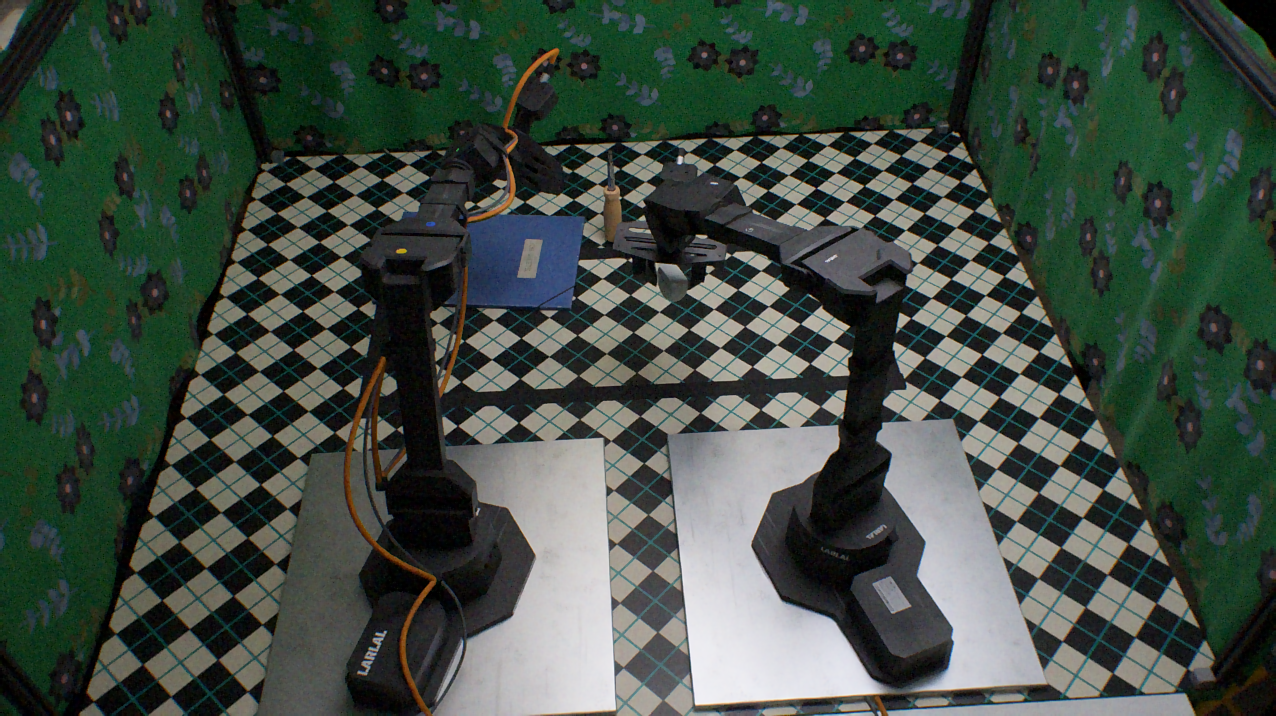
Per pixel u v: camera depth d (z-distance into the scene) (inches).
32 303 47.04
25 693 42.29
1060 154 63.92
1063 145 63.45
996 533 54.15
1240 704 80.05
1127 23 54.79
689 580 51.92
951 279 67.99
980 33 73.88
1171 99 51.18
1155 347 54.22
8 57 44.77
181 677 49.11
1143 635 50.00
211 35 70.44
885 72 76.89
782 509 54.42
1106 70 57.40
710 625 50.16
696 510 54.88
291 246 71.20
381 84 75.40
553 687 48.04
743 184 75.49
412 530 49.32
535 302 66.46
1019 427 59.14
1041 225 67.30
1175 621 50.51
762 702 47.47
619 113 77.96
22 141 46.39
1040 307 66.03
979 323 65.09
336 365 63.24
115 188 54.93
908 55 75.85
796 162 77.30
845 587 51.04
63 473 48.43
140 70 59.08
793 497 54.95
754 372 62.39
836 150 78.30
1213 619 49.58
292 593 51.70
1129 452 56.54
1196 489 50.66
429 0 71.11
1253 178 45.50
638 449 58.36
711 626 50.12
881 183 75.35
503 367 62.94
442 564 48.93
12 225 45.71
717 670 48.52
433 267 42.20
